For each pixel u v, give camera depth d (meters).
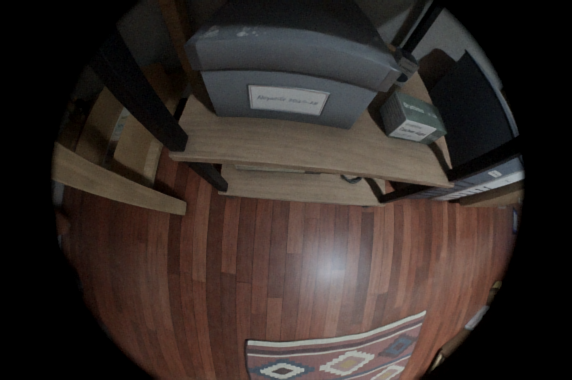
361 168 0.232
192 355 0.407
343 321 0.521
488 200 0.417
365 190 0.526
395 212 0.647
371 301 0.549
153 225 0.538
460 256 0.629
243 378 0.400
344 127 0.240
